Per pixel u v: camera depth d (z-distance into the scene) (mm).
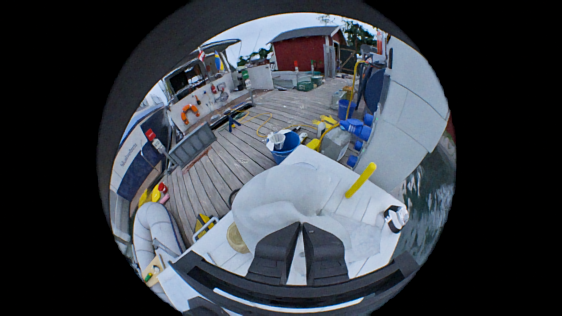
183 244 568
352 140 1101
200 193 1010
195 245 227
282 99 2197
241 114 1931
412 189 838
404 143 179
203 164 1294
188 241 658
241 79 3347
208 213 854
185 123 2146
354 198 261
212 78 3736
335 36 2903
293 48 4180
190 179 1163
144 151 1312
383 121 216
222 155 1333
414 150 153
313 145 1106
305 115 1621
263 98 2436
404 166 206
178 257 190
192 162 1349
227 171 1148
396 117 168
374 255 137
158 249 307
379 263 113
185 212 876
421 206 576
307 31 3073
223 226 273
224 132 1699
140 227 409
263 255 51
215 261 196
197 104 2236
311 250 54
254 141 1393
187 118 2203
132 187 1090
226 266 190
